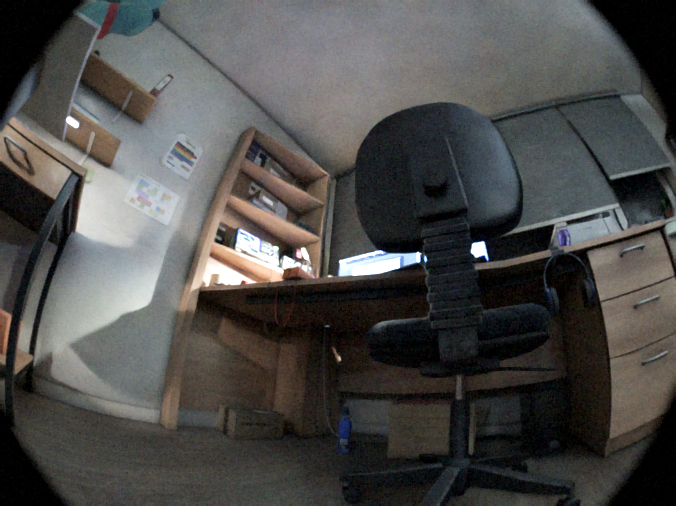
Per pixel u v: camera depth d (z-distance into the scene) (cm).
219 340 135.7
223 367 133.2
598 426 44.5
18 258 51.5
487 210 44.7
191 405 110.0
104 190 93.1
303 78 180.6
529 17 95.3
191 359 118.2
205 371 123.1
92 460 32.2
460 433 49.1
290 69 172.7
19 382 39.3
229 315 145.6
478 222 44.8
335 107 206.2
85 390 68.5
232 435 104.3
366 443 124.6
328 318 147.2
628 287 48.0
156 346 105.5
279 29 140.1
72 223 70.2
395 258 152.9
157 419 92.6
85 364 72.5
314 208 212.0
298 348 162.8
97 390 73.5
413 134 58.9
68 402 58.5
